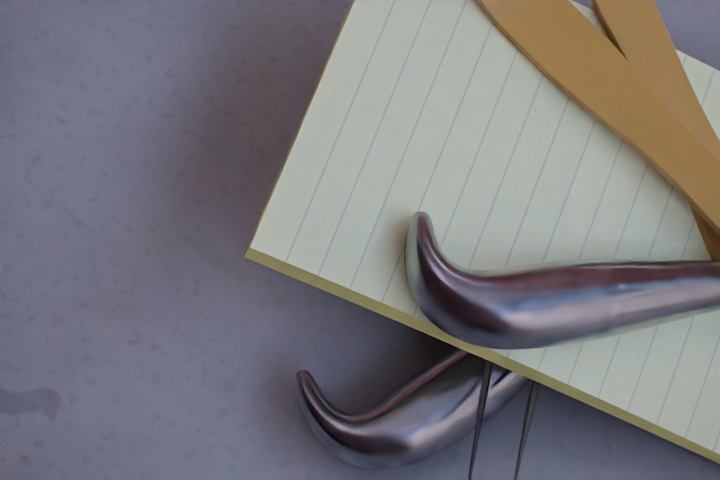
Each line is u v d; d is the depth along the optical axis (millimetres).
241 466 553
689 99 536
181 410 560
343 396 556
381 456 530
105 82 596
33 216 585
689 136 526
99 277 576
